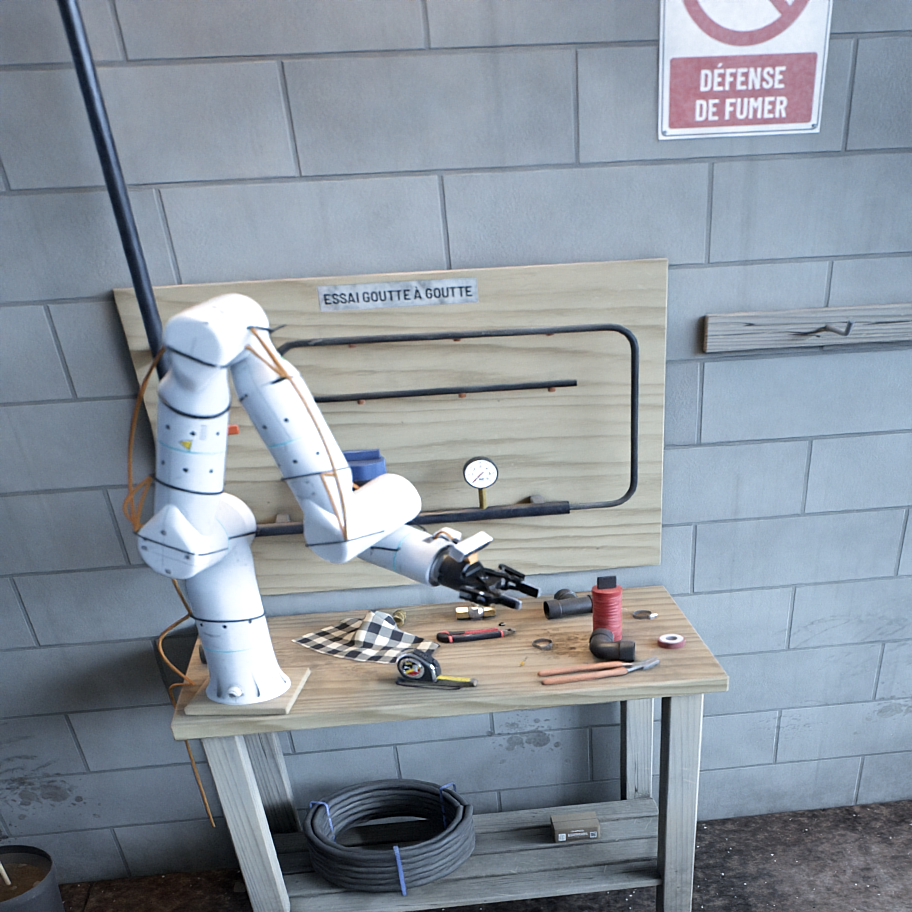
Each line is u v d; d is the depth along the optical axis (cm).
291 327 212.2
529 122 196.9
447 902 249.2
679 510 249.0
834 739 298.0
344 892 253.8
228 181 196.8
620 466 238.7
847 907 274.1
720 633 271.5
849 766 304.9
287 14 182.6
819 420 239.6
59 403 217.2
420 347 217.6
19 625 246.4
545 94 194.5
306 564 244.0
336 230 204.0
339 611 254.3
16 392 214.9
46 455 223.3
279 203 200.0
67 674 255.7
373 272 209.3
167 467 174.2
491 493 238.9
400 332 215.3
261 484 231.1
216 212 199.6
